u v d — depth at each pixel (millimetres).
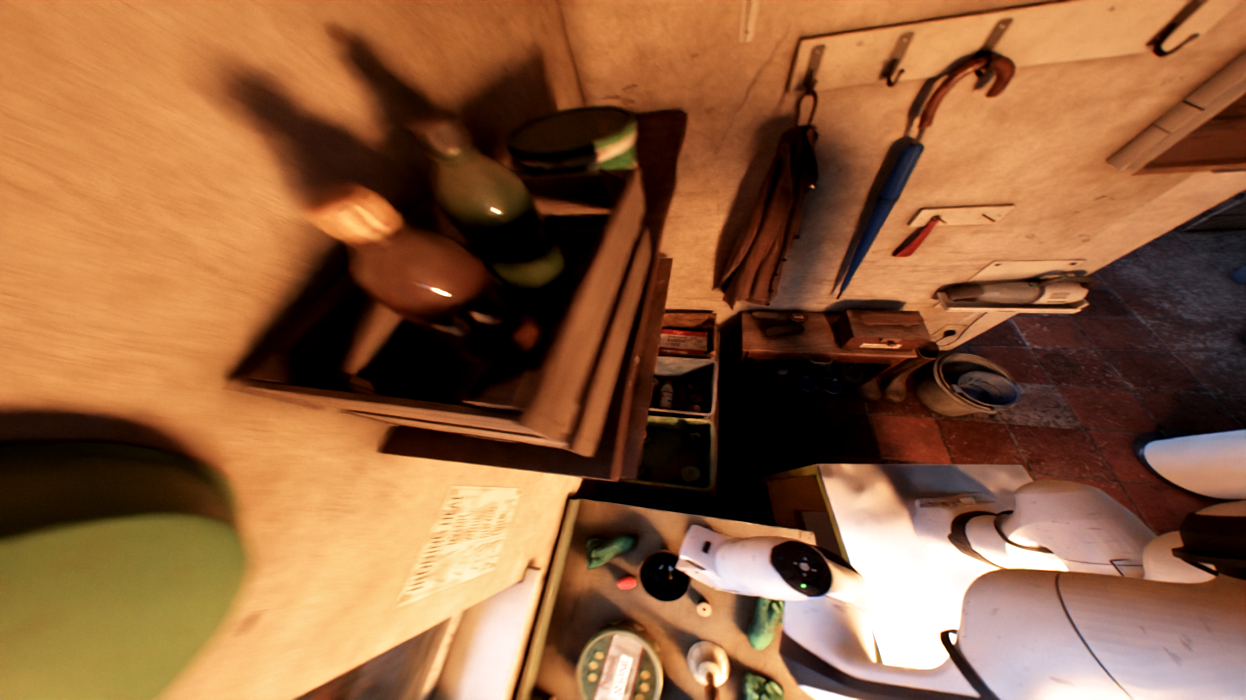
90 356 171
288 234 248
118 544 140
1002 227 979
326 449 285
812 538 778
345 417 299
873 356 1352
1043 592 279
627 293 340
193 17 196
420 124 217
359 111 291
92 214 168
